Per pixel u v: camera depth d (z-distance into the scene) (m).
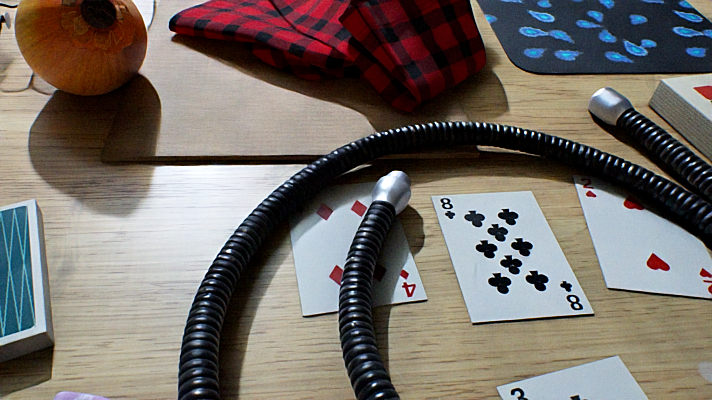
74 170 0.328
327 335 0.256
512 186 0.336
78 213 0.303
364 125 0.367
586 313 0.270
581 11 0.513
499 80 0.423
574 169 0.351
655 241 0.307
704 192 0.331
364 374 0.212
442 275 0.284
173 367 0.241
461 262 0.290
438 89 0.379
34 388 0.231
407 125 0.369
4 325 0.238
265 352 0.248
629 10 0.520
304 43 0.394
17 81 0.391
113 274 0.275
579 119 0.390
